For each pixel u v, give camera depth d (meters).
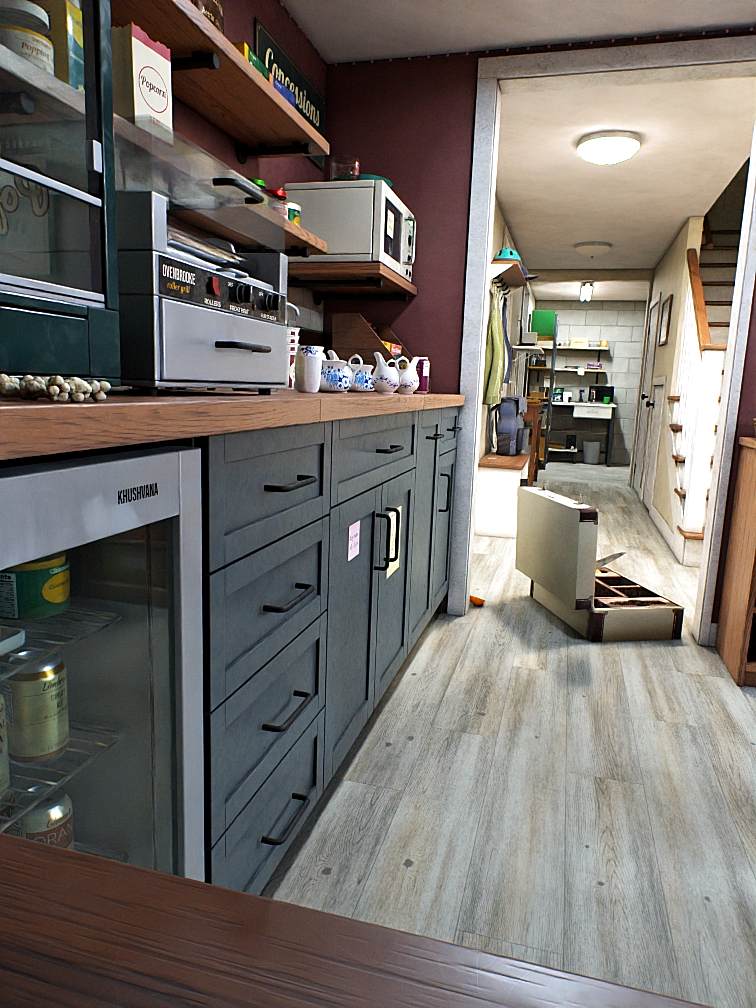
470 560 2.896
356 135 2.684
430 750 1.796
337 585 1.412
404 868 1.353
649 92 2.810
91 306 0.747
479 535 4.453
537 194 4.328
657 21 2.274
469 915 1.239
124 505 0.695
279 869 1.337
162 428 0.703
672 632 2.676
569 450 9.141
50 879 0.214
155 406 0.688
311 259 2.293
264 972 0.183
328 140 2.715
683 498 4.026
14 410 0.514
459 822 1.503
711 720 2.022
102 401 0.656
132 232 0.846
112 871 0.218
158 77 1.325
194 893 0.210
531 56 2.462
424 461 2.181
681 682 2.283
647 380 6.518
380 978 0.183
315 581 1.280
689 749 1.851
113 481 0.675
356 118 2.674
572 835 1.473
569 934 1.204
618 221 4.927
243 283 1.074
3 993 0.174
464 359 2.693
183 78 1.616
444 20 2.318
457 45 2.484
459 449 2.755
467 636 2.632
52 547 0.601
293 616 1.170
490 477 4.379
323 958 0.188
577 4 2.193
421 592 2.314
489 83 2.512
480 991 0.180
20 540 0.565
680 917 1.253
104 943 0.191
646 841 1.463
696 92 2.793
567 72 2.443
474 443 2.749
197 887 0.213
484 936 1.192
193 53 1.481
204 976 0.181
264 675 1.068
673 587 3.414
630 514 5.448
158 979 0.180
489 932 1.202
